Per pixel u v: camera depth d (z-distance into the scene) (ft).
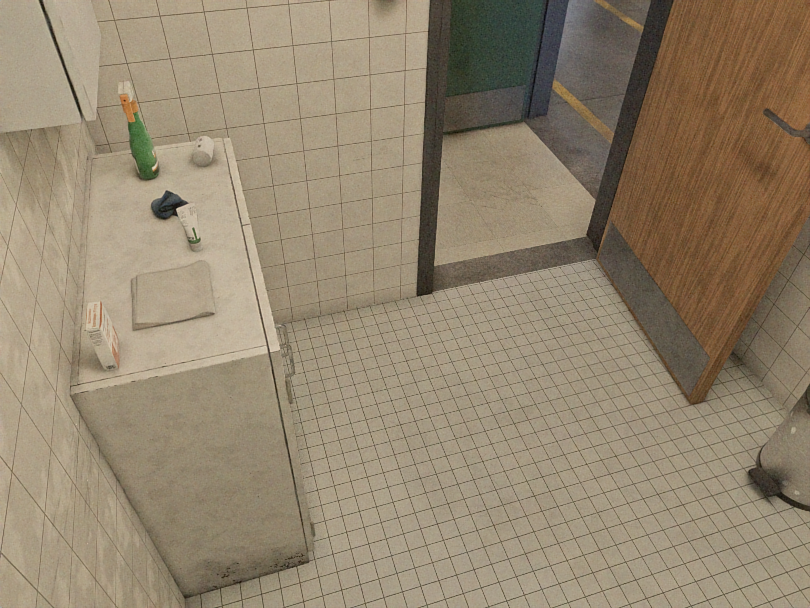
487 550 5.902
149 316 3.932
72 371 3.649
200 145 5.155
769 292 7.011
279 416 4.213
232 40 5.507
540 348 7.720
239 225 4.653
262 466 4.542
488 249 9.067
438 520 6.108
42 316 3.360
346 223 7.220
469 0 9.790
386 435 6.792
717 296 6.396
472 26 10.093
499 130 11.513
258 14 5.427
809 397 5.756
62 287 3.831
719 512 6.209
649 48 7.222
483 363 7.535
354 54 5.915
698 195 6.489
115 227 4.615
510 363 7.541
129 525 4.236
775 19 5.220
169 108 5.742
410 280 8.146
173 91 5.651
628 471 6.520
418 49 6.069
